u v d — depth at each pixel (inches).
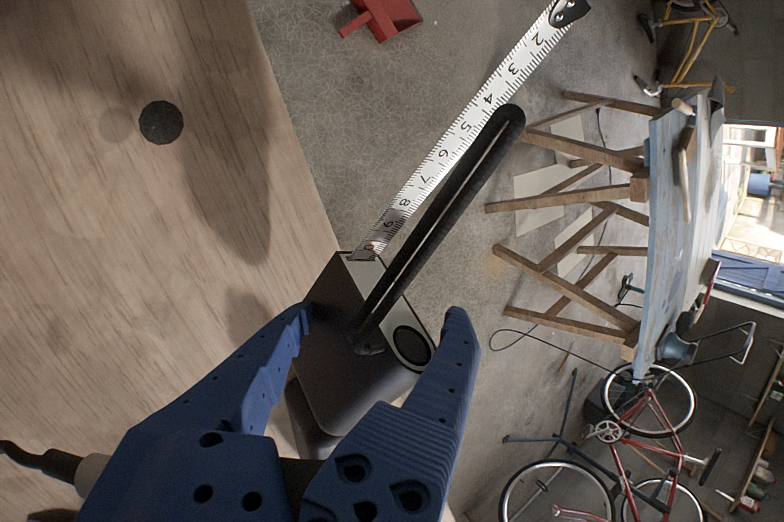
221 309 6.08
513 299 68.58
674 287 41.21
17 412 4.32
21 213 3.93
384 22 38.10
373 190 46.06
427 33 43.90
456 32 46.18
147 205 5.00
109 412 5.30
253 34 5.14
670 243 35.75
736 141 124.65
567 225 72.75
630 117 78.56
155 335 5.53
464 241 57.18
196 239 5.56
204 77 4.95
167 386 5.83
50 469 2.10
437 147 3.65
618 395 100.99
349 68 39.91
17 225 3.93
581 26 60.46
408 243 2.85
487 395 73.01
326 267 4.63
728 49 64.31
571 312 83.78
